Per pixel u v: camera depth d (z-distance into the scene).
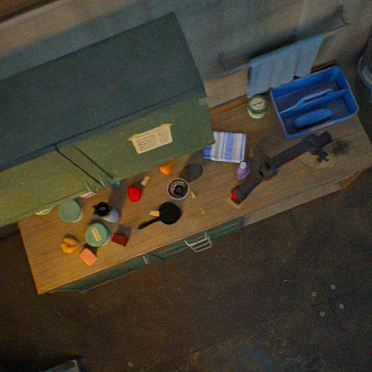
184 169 2.797
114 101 1.730
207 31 1.992
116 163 2.087
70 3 1.537
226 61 2.308
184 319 3.515
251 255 3.559
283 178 2.749
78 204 2.730
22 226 2.840
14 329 3.617
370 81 2.641
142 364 3.481
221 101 2.755
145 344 3.506
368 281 3.446
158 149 2.113
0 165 1.730
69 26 1.642
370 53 2.511
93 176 2.119
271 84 2.512
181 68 1.730
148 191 2.809
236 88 2.657
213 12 1.877
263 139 2.805
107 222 2.796
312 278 3.486
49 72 1.777
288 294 3.480
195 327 3.496
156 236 2.753
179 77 1.724
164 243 2.744
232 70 2.212
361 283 3.448
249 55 2.337
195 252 3.602
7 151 1.731
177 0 1.723
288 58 2.300
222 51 2.200
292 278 3.499
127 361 3.495
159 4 1.707
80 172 2.013
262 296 3.495
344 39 2.563
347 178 3.273
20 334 3.606
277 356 3.405
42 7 1.502
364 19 2.422
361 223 3.530
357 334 3.383
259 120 2.830
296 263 3.517
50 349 3.563
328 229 3.543
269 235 3.575
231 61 2.327
